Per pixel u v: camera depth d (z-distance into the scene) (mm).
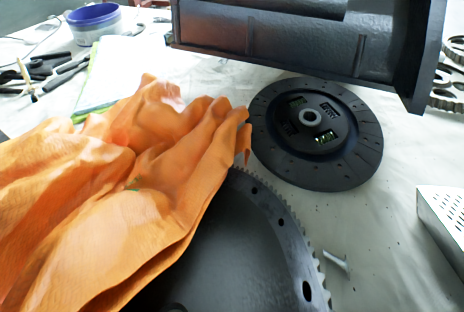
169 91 469
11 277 308
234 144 364
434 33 331
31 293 254
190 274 287
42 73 624
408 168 384
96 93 534
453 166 391
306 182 347
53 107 535
